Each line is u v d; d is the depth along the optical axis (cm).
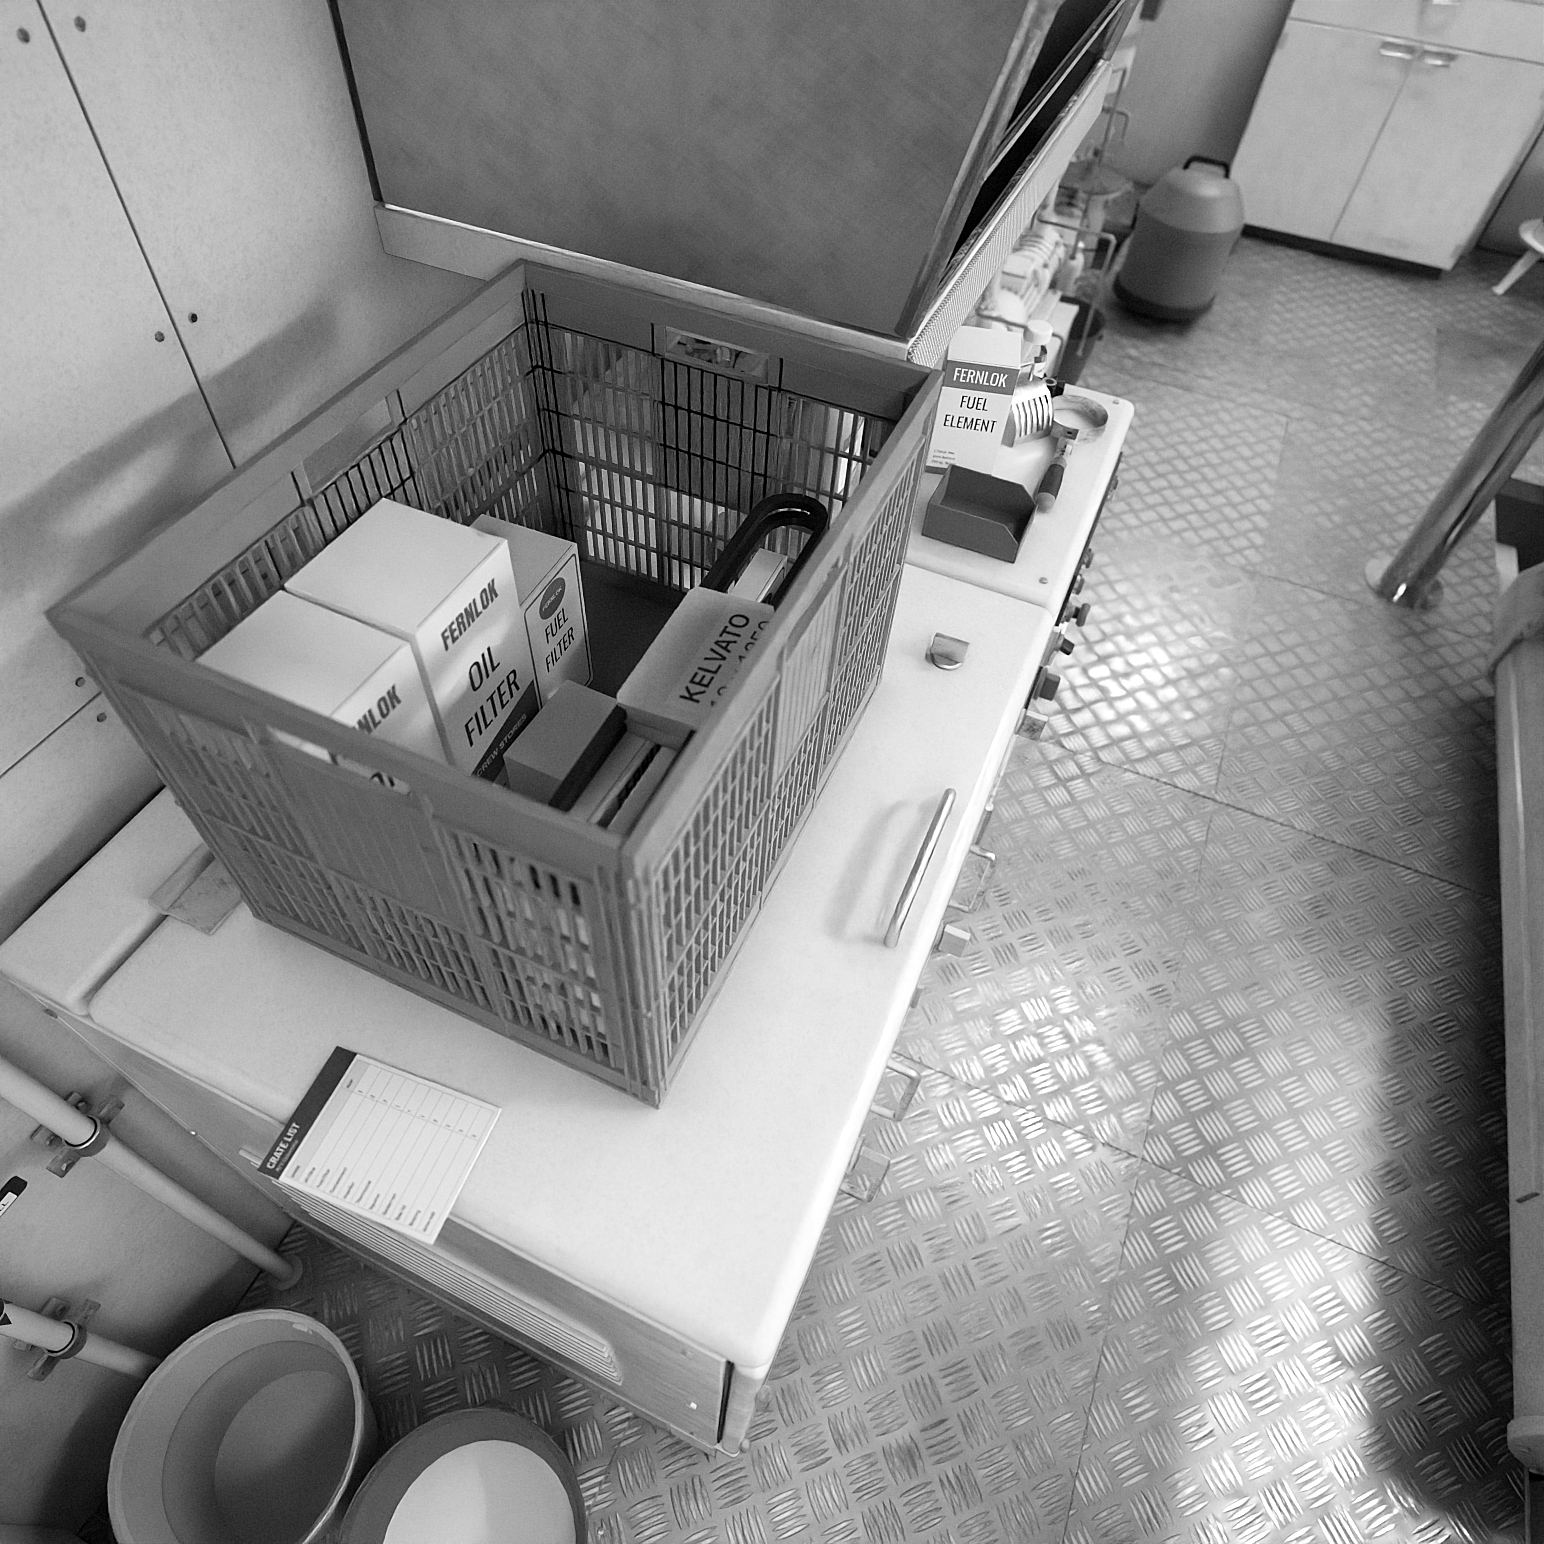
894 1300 158.6
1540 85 338.3
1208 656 253.7
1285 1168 174.1
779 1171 77.8
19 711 86.0
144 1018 83.2
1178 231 331.8
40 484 80.7
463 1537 126.7
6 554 80.2
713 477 99.5
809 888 94.0
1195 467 305.5
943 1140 174.8
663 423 97.3
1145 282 349.1
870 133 78.5
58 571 84.8
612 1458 144.3
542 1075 81.7
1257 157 386.5
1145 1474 145.5
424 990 84.3
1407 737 239.3
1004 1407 150.1
